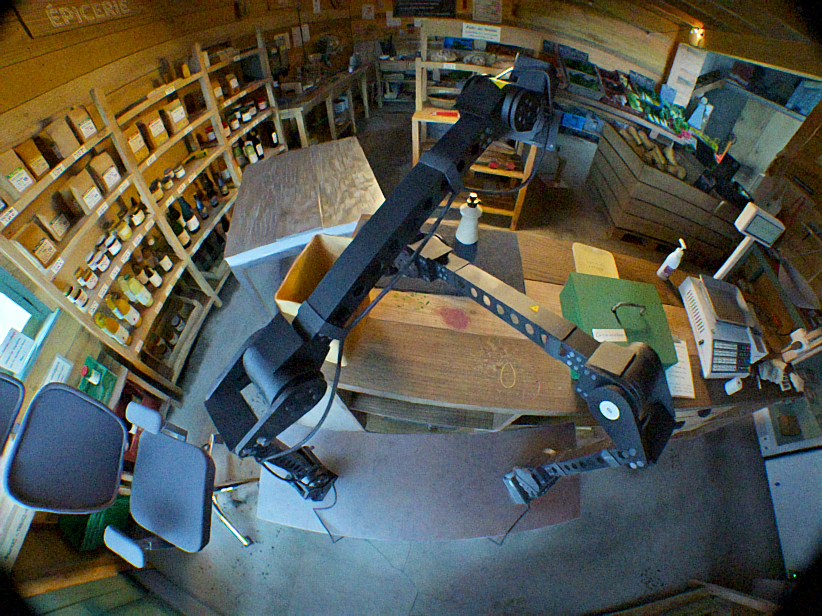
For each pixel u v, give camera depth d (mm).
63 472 400
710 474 948
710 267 2027
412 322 784
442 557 1011
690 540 730
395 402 1046
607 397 235
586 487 1149
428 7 3012
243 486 1114
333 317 275
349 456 690
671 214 1807
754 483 765
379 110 4114
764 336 632
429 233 299
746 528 609
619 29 2348
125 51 706
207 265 1908
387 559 1011
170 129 1151
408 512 598
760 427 941
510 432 714
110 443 669
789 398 450
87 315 779
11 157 312
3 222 324
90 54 526
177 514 666
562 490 594
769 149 2828
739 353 539
